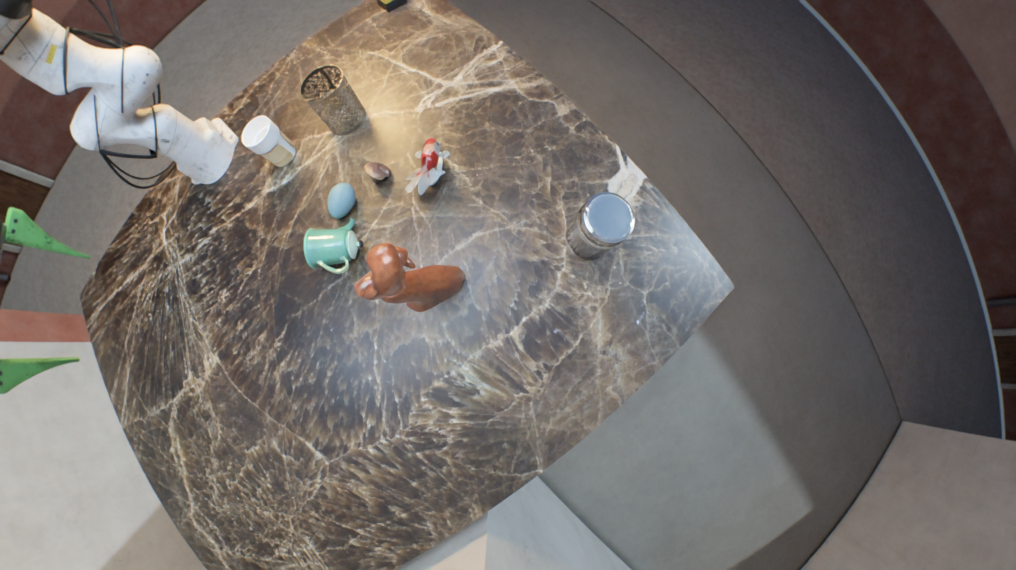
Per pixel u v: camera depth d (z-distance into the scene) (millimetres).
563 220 657
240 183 674
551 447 598
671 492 1326
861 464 1297
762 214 1511
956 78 956
